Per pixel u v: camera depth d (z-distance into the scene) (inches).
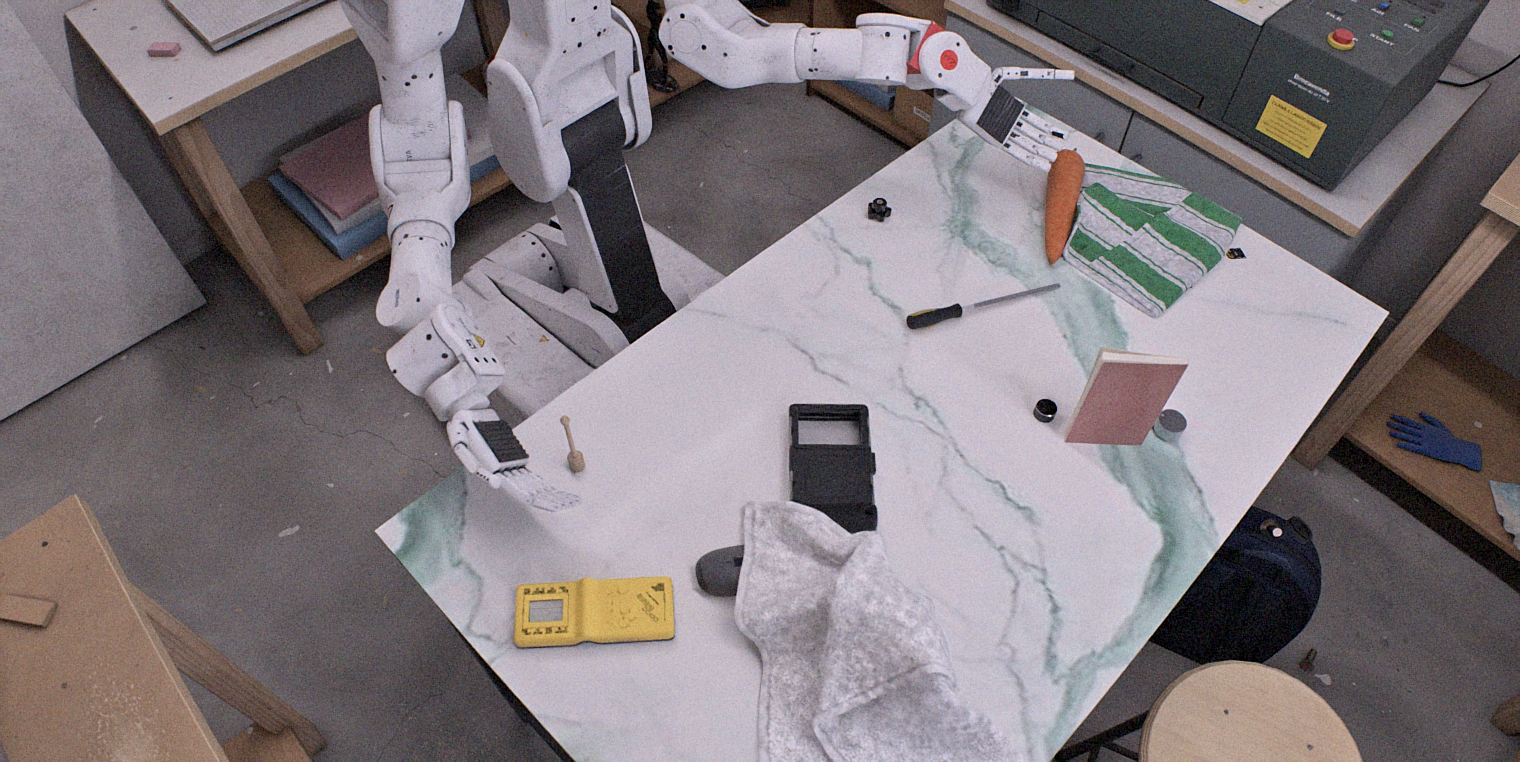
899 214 58.66
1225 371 51.36
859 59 51.66
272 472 83.94
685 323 53.66
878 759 38.70
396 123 47.61
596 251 62.35
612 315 67.45
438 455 84.81
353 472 83.86
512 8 49.66
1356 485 81.65
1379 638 73.10
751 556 43.74
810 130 110.53
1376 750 67.80
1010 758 38.37
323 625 75.33
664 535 45.96
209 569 78.26
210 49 70.81
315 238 92.53
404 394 88.84
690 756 39.80
